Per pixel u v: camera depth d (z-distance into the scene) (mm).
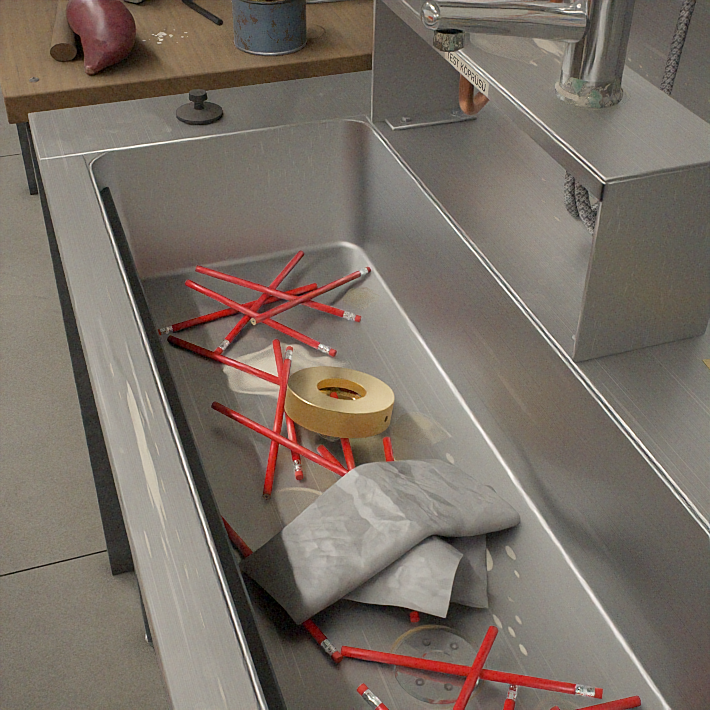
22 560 1829
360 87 1235
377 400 963
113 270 914
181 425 806
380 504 848
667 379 801
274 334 1107
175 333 1107
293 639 796
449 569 796
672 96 1021
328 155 1183
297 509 904
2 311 2427
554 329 852
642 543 753
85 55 1297
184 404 1014
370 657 775
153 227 1160
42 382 2222
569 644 795
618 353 827
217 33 1424
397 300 1154
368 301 1158
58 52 1331
